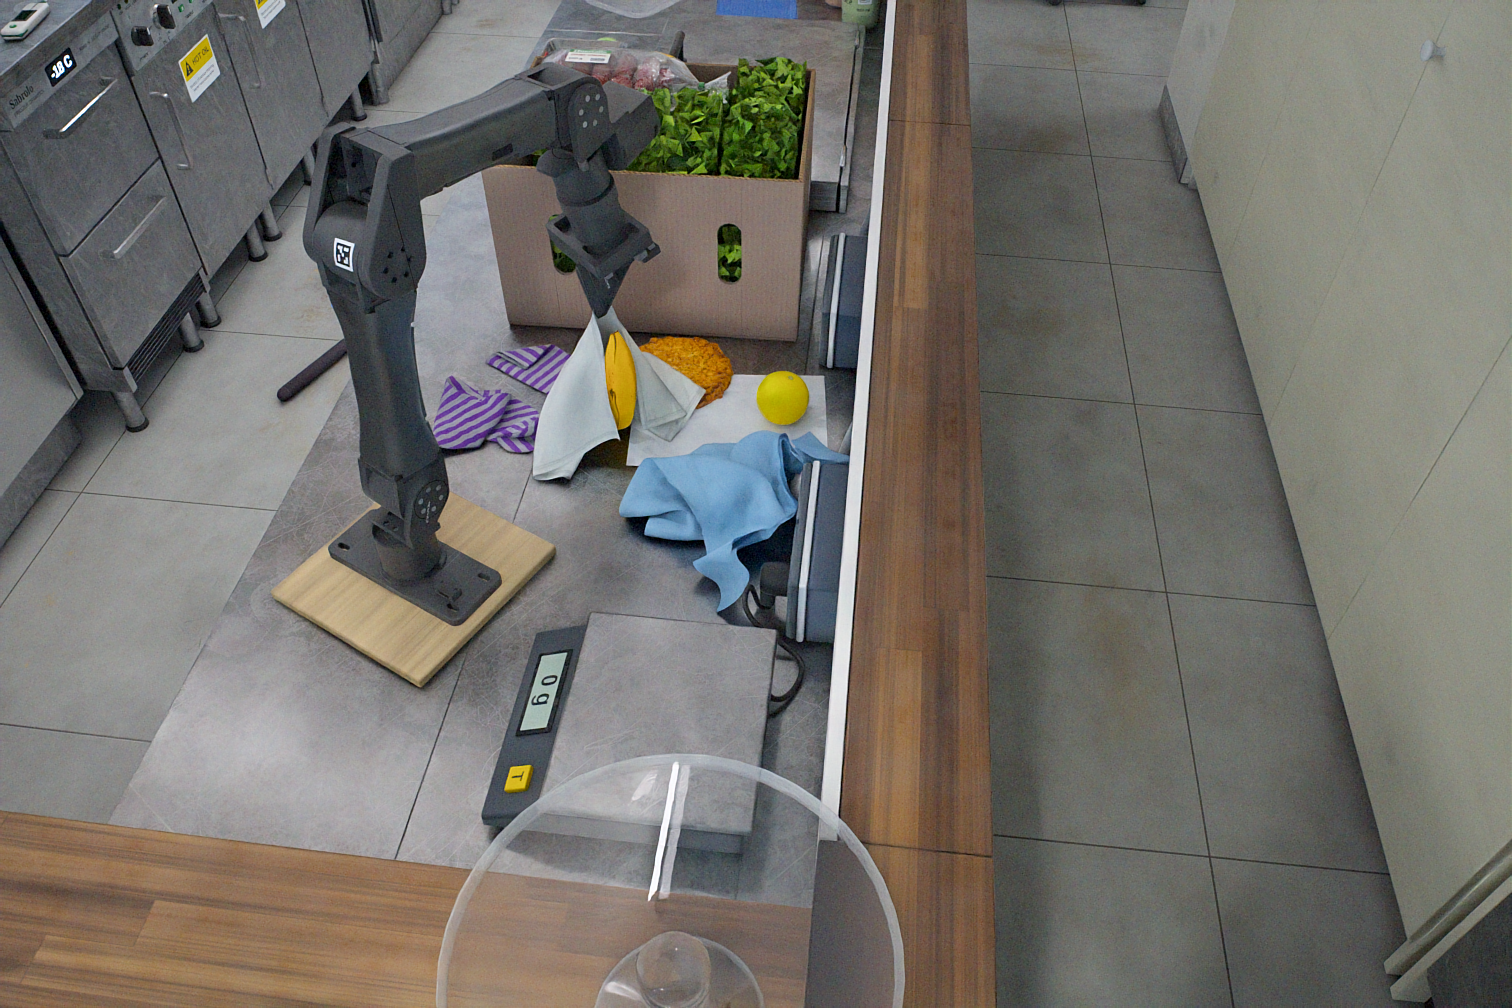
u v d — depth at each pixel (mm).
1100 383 2850
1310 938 1881
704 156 1389
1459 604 1728
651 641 1093
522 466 1346
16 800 2031
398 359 1026
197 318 3003
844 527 1081
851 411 1417
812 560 1131
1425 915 1738
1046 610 2354
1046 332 2989
